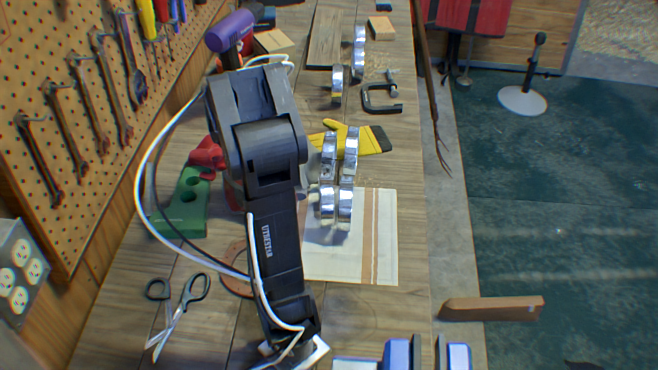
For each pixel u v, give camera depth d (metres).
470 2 2.519
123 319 0.807
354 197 1.016
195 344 0.779
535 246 2.070
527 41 2.898
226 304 0.835
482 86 2.948
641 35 3.454
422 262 0.902
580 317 1.812
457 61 3.047
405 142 1.145
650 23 3.430
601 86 3.004
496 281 1.943
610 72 3.138
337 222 0.895
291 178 0.545
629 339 1.731
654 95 2.962
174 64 1.106
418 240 0.939
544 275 1.960
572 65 3.177
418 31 1.941
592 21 3.569
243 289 0.847
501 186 2.332
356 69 1.269
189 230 0.918
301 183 0.985
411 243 0.934
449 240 2.095
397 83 1.322
